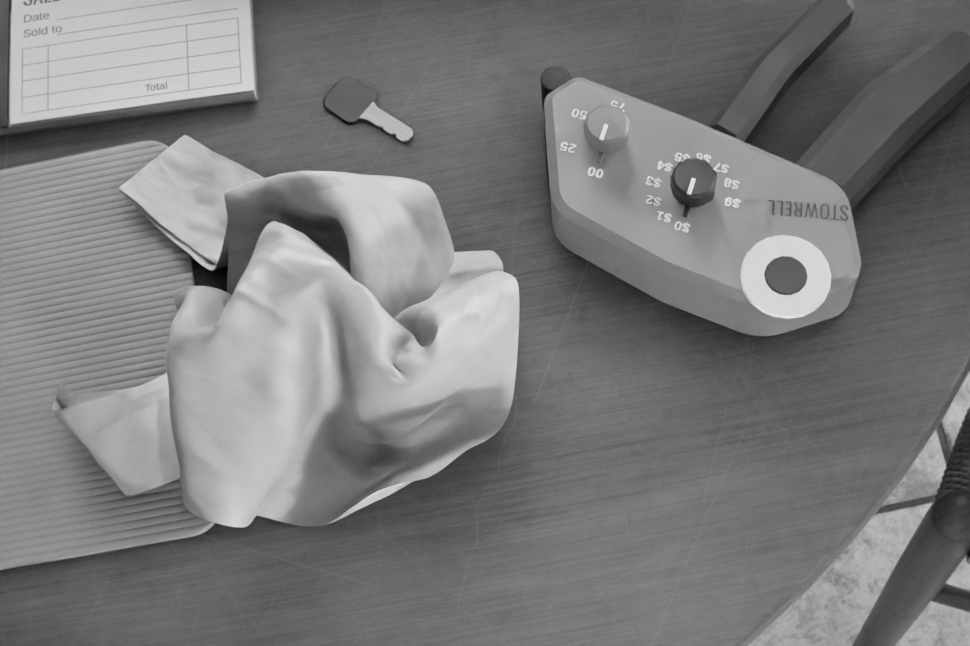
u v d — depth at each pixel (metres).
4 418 0.870
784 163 0.859
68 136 0.933
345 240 0.865
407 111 0.928
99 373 0.877
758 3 0.943
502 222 0.901
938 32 0.932
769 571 0.827
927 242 0.886
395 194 0.846
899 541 1.595
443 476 0.853
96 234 0.906
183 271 0.895
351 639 0.825
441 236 0.855
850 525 0.833
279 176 0.850
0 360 0.882
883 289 0.877
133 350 0.880
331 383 0.828
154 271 0.896
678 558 0.832
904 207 0.894
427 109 0.928
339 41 0.946
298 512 0.846
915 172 0.901
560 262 0.891
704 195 0.839
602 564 0.832
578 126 0.872
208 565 0.841
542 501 0.845
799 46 0.895
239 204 0.856
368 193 0.841
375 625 0.827
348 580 0.836
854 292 0.878
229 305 0.794
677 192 0.842
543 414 0.862
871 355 0.865
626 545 0.835
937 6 0.938
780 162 0.860
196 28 0.942
